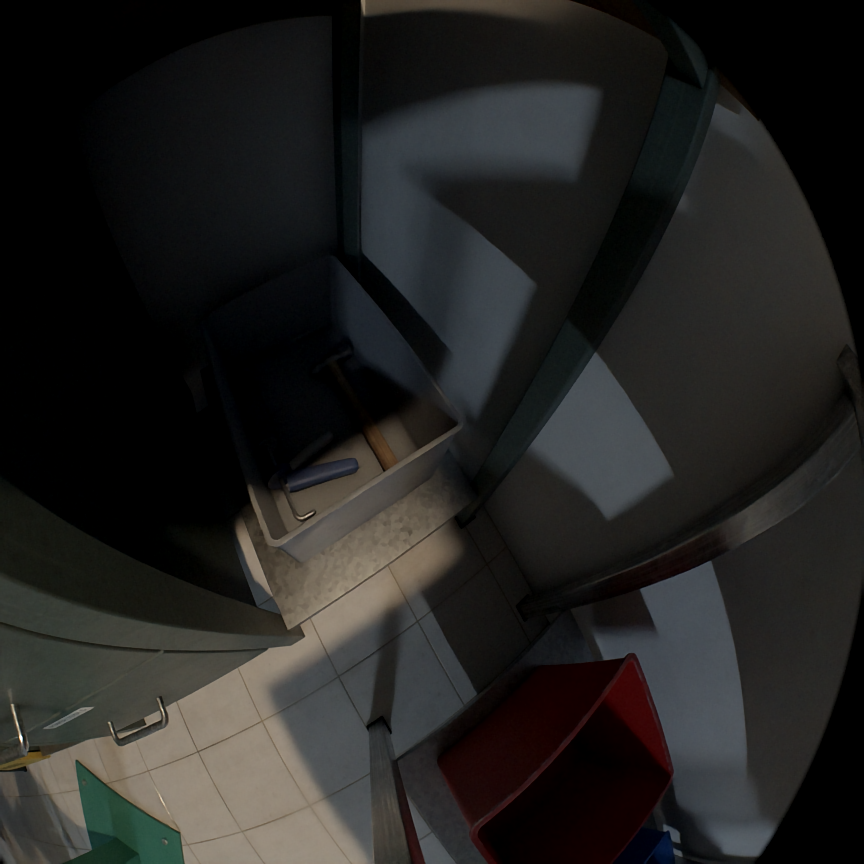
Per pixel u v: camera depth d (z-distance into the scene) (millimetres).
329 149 472
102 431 216
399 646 650
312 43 244
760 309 85
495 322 470
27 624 66
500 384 531
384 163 477
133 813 401
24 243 78
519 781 233
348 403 654
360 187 588
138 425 312
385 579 700
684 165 71
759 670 128
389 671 630
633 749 273
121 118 170
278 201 519
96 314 237
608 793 274
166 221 398
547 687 379
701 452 218
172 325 583
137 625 140
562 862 217
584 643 490
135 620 134
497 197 330
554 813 326
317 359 710
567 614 511
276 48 227
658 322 219
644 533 340
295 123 388
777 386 92
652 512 317
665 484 284
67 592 84
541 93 169
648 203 124
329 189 557
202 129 298
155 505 295
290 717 582
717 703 207
